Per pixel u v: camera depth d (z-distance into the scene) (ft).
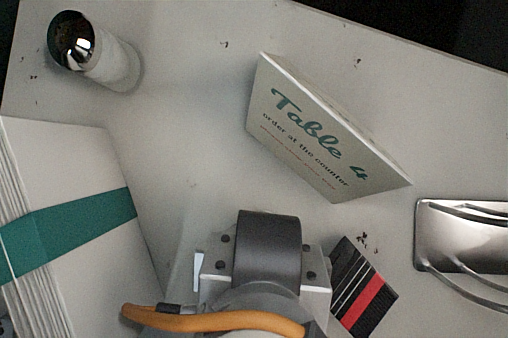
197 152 0.984
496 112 0.954
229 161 0.982
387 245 0.979
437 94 0.957
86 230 0.728
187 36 0.970
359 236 0.980
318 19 0.958
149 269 0.968
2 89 2.324
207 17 0.967
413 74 0.956
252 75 0.970
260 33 0.964
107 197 0.858
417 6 3.237
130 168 0.991
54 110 0.991
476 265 0.961
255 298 0.516
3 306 1.021
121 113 0.985
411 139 0.964
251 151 0.979
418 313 0.985
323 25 0.958
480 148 0.960
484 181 0.963
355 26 0.956
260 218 0.627
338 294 0.839
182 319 0.479
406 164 0.968
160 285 1.004
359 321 0.845
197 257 0.757
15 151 0.603
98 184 0.842
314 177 0.890
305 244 0.702
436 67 0.954
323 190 0.929
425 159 0.966
